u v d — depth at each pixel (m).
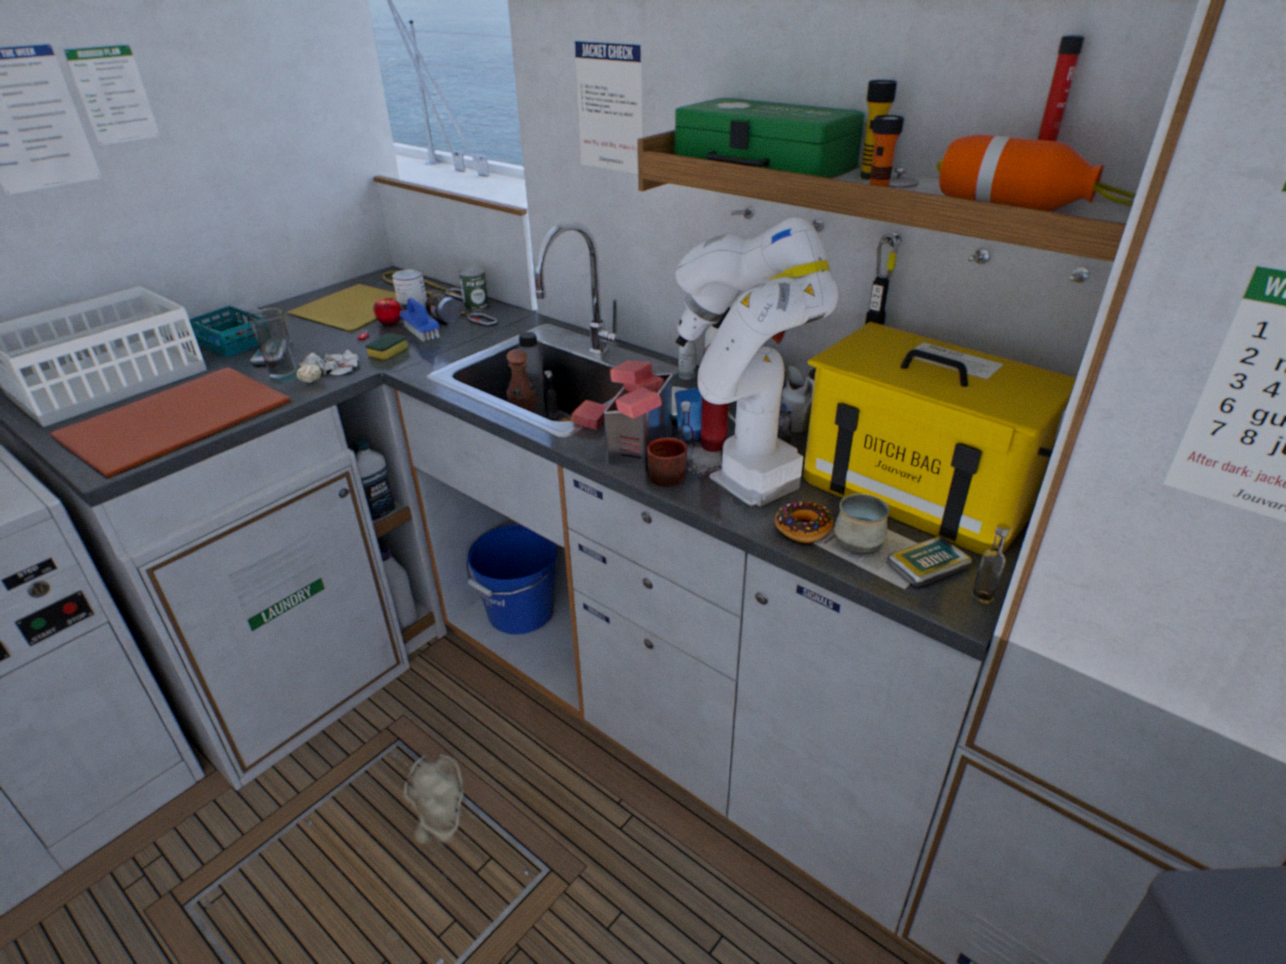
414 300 2.183
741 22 1.543
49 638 1.663
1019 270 1.416
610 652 1.892
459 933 1.742
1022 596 1.102
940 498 1.365
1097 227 1.097
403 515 2.203
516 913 1.776
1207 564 0.928
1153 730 1.067
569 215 2.069
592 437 1.721
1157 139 0.781
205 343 2.141
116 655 1.787
